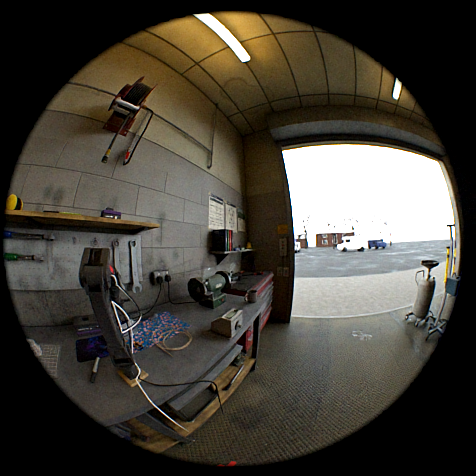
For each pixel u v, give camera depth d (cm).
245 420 27.8
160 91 62.0
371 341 65.7
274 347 124.3
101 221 37.4
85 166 34.9
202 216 132.9
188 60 46.9
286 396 47.6
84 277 16.7
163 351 36.5
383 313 99.4
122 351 19.4
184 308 82.2
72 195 31.5
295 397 43.6
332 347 93.3
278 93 115.5
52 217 15.2
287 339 136.2
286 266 195.4
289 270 192.5
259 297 131.4
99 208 49.2
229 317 54.0
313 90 87.5
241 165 226.5
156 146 79.7
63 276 25.5
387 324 71.3
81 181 35.2
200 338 50.3
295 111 138.9
